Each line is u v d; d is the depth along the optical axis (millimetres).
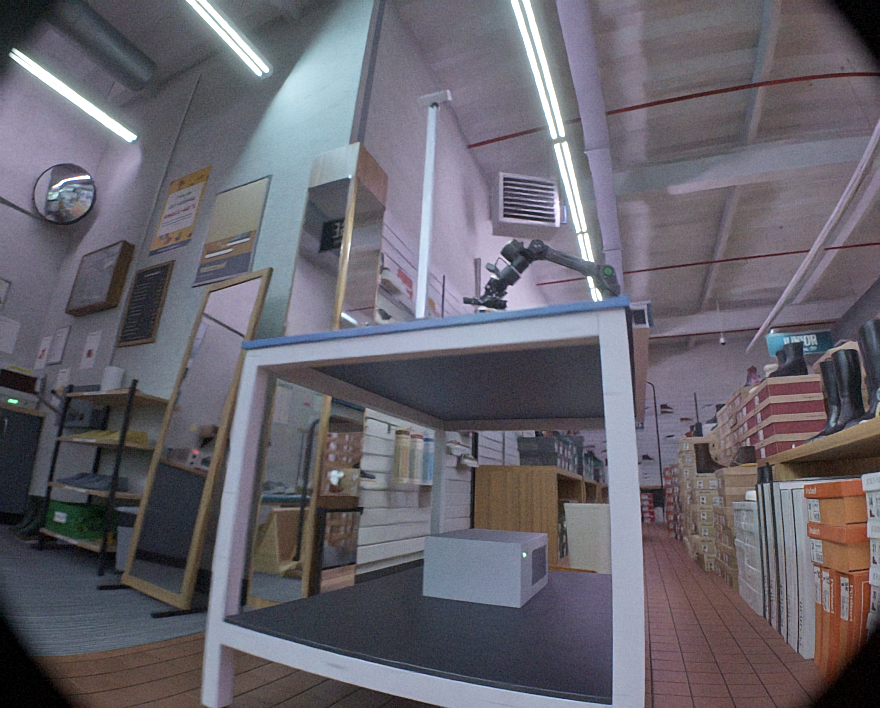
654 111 4479
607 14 3509
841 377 2085
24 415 3128
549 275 8169
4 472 2927
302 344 1131
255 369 1170
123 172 3979
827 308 7961
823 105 4102
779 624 1574
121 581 2021
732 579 2498
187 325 2810
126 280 3314
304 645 883
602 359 826
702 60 3845
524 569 1321
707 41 3635
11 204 3518
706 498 3354
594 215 6379
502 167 5522
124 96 4392
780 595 1600
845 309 7814
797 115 4287
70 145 4053
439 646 901
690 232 6518
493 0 3510
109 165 4194
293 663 878
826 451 1868
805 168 4226
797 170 4272
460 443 3948
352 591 1367
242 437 1117
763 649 1415
